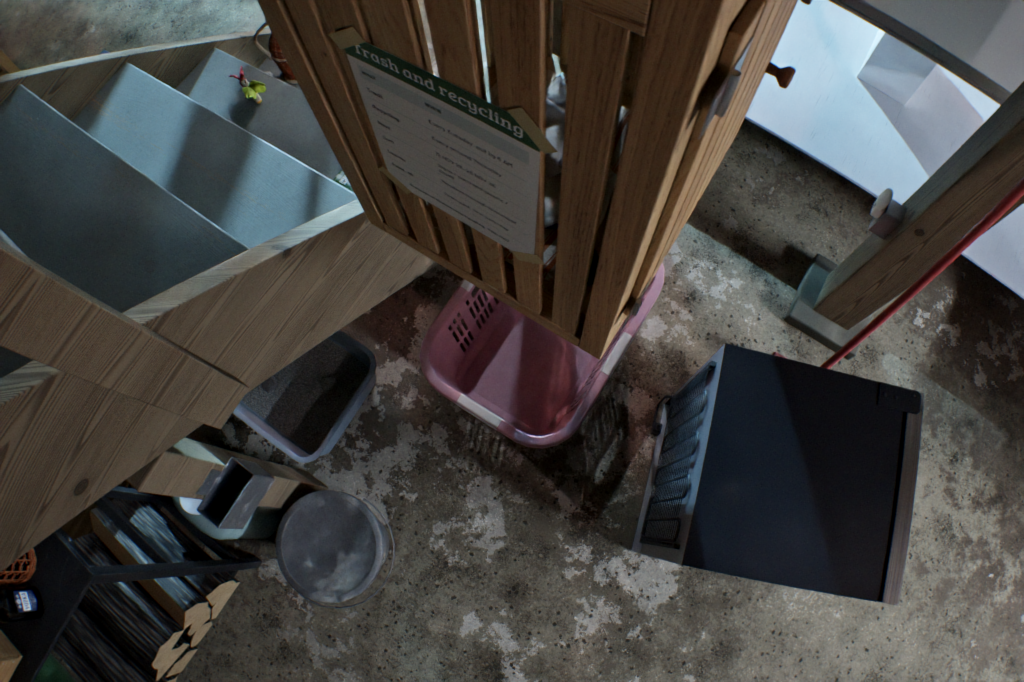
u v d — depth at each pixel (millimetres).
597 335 840
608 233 570
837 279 1743
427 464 1811
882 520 1103
